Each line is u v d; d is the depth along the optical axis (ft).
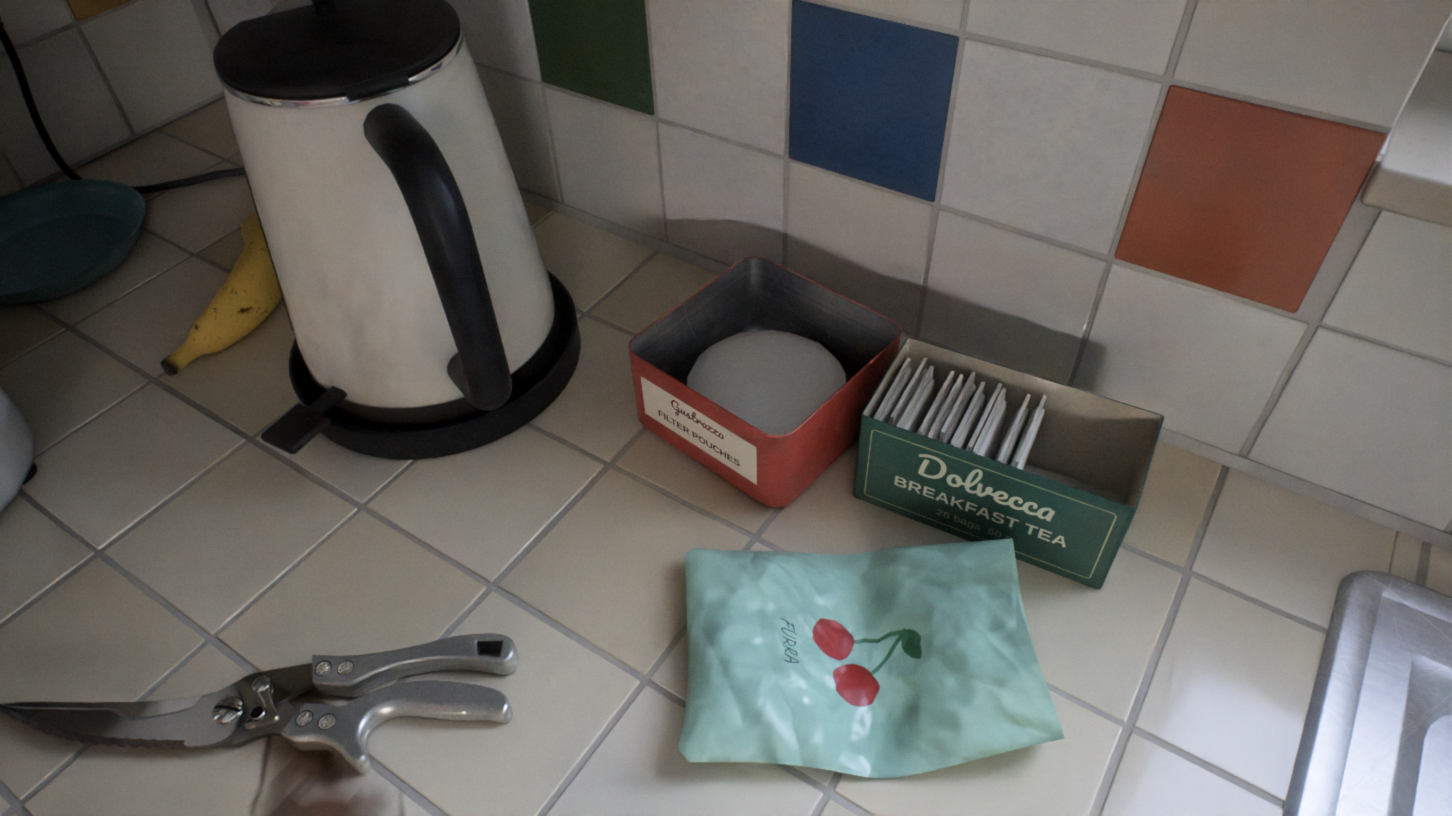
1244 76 1.351
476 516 1.728
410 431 1.790
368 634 1.561
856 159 1.817
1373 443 1.582
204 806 1.367
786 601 1.522
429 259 1.397
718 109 1.933
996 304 1.841
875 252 1.933
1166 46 1.385
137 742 1.407
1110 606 1.554
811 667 1.445
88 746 1.442
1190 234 1.539
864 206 1.876
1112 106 1.482
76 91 2.570
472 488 1.776
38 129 2.426
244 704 1.441
